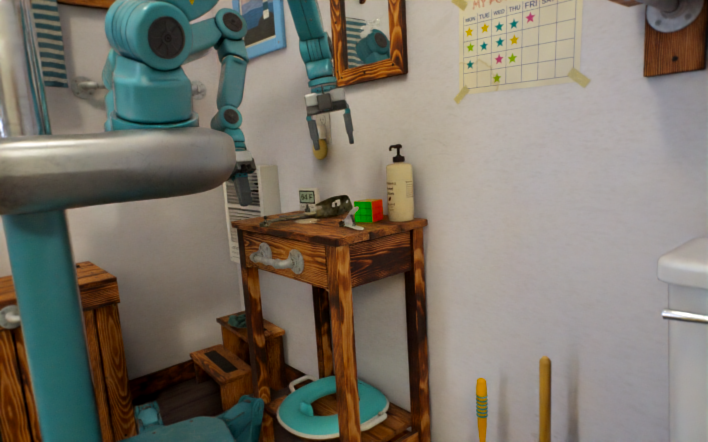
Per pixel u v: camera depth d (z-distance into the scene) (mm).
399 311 1416
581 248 980
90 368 986
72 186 754
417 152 1271
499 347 1168
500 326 1157
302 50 1108
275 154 1797
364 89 1386
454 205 1206
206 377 2043
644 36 839
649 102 849
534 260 1063
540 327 1077
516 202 1075
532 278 1073
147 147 791
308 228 1238
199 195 2039
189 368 2061
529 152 1033
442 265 1265
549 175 1007
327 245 1103
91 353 1497
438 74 1182
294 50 1610
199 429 1219
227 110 1249
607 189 924
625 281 925
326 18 1464
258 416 1393
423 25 1194
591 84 917
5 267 1621
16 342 1367
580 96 936
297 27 1067
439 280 1281
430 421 1388
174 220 1979
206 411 1807
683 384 690
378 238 1195
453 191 1201
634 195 890
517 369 1139
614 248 931
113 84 825
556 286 1033
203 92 2007
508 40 1029
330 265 1122
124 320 1885
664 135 839
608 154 913
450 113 1173
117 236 1842
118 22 780
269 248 1317
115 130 843
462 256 1211
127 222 1861
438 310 1300
